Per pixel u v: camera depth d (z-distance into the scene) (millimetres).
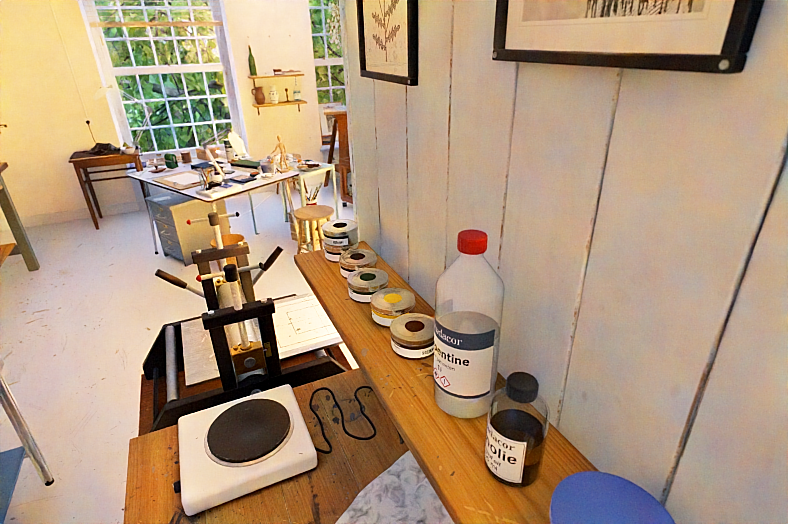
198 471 957
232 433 1028
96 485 2061
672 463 448
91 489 2044
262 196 5659
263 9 5032
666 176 391
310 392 1245
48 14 4341
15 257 4240
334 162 6044
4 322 3270
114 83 5068
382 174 956
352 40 953
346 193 5213
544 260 552
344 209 5169
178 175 3780
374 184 1010
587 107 450
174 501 967
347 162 4929
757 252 340
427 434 593
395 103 831
